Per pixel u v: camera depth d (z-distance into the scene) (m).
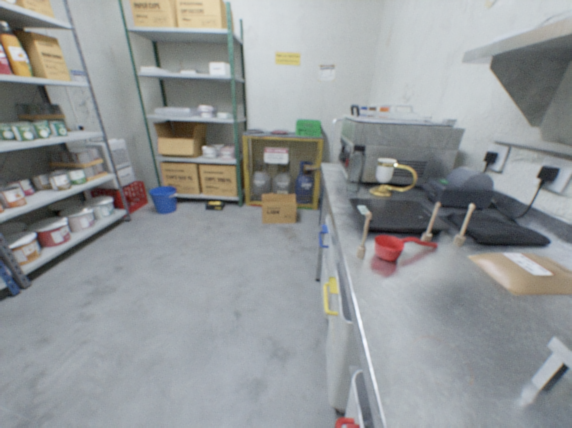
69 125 2.163
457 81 1.091
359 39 2.404
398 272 0.476
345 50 2.452
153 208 2.691
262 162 2.890
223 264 1.815
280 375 1.089
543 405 0.268
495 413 0.259
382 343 0.331
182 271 1.723
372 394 0.282
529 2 0.751
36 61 1.620
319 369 1.121
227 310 1.417
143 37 2.516
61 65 1.744
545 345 0.338
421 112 1.415
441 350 0.325
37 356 1.126
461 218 0.649
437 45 1.282
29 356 1.125
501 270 0.468
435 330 0.354
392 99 1.912
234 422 0.923
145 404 0.966
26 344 1.178
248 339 1.249
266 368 1.116
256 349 1.200
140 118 2.879
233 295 1.528
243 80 2.564
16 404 0.950
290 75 2.581
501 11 0.861
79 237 1.869
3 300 1.422
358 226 0.653
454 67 1.120
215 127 2.868
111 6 2.417
